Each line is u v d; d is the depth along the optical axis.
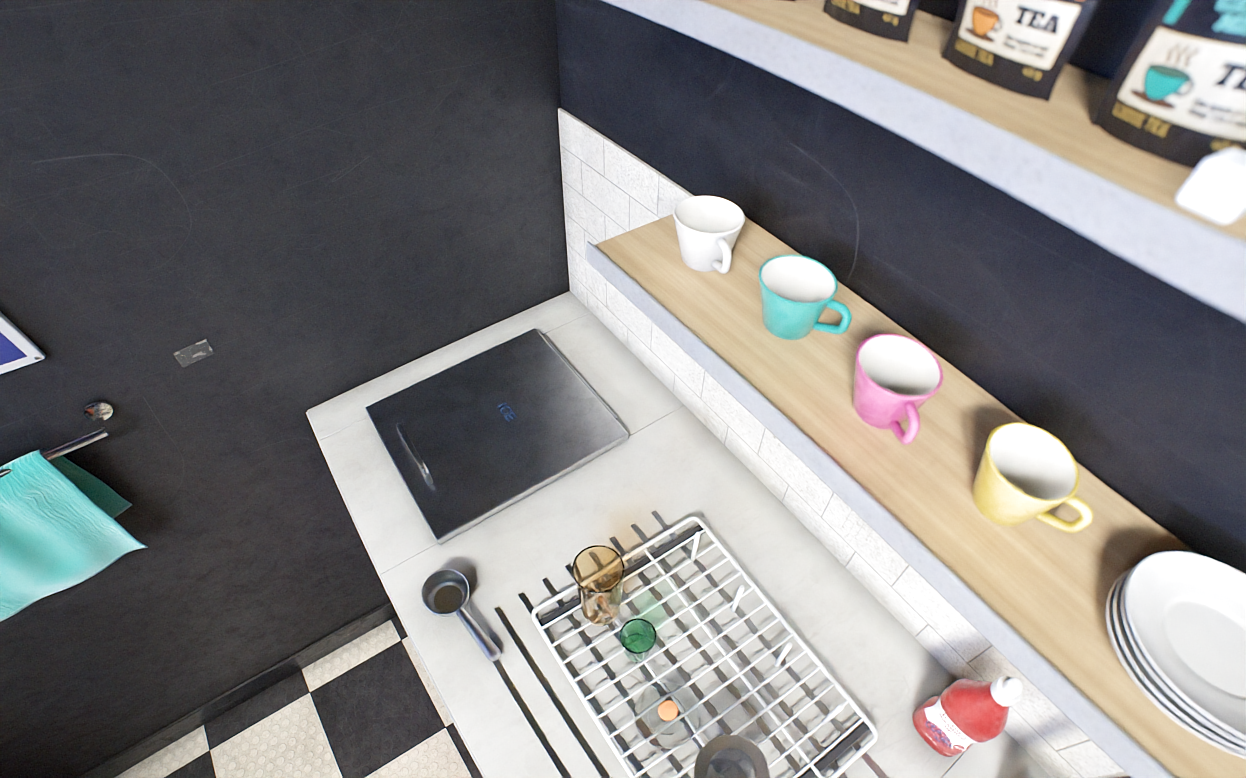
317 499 1.322
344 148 0.897
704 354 0.639
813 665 0.854
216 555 1.234
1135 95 0.312
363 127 0.894
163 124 0.726
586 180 1.111
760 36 0.416
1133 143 0.321
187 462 1.056
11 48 0.608
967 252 0.562
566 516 1.017
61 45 0.627
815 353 0.640
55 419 0.862
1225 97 0.283
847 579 0.944
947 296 0.604
